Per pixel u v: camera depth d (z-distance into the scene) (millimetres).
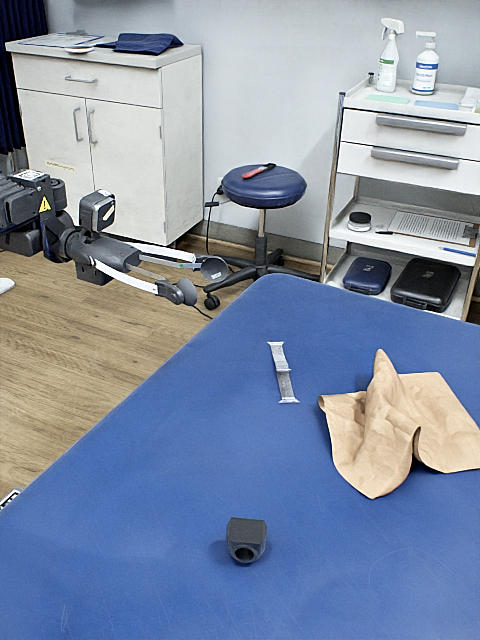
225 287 2714
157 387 1044
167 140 2555
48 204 888
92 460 899
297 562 760
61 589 724
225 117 2764
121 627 686
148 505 829
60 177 2836
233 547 735
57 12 2867
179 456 906
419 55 2184
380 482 852
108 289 2678
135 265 917
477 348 1159
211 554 767
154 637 677
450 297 2448
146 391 1035
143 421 971
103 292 2656
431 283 2389
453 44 2251
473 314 2564
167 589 726
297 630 687
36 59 2585
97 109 2576
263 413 990
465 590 734
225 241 3065
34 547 772
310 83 2534
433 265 2523
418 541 789
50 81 2608
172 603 711
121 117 2546
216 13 2560
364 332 1196
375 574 748
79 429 1938
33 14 2776
